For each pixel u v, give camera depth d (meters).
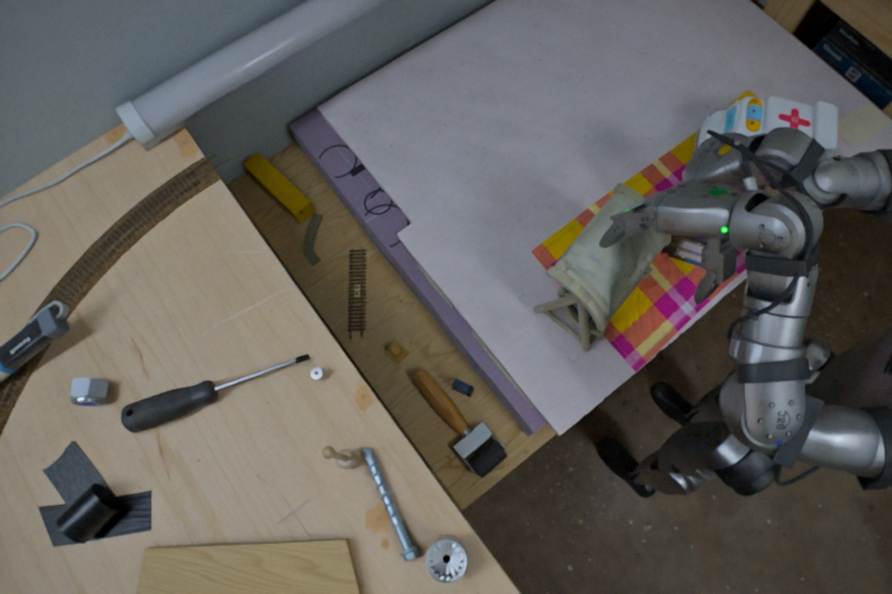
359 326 0.918
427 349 0.905
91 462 0.615
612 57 1.008
